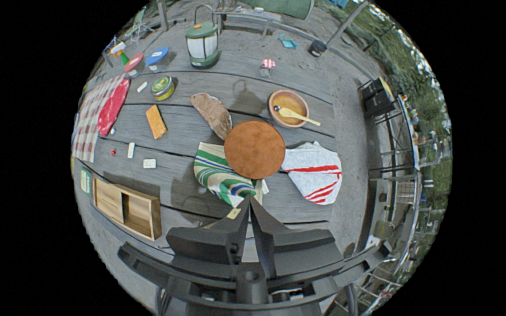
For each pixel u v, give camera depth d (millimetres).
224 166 328
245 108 377
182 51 361
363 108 1703
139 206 247
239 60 407
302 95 438
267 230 65
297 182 350
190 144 324
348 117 1523
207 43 262
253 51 1355
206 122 344
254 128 277
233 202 321
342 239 1206
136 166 269
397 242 1510
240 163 250
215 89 366
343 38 2185
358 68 2031
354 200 1327
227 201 316
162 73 328
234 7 874
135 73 274
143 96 300
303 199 372
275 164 263
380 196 1229
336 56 1878
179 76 344
